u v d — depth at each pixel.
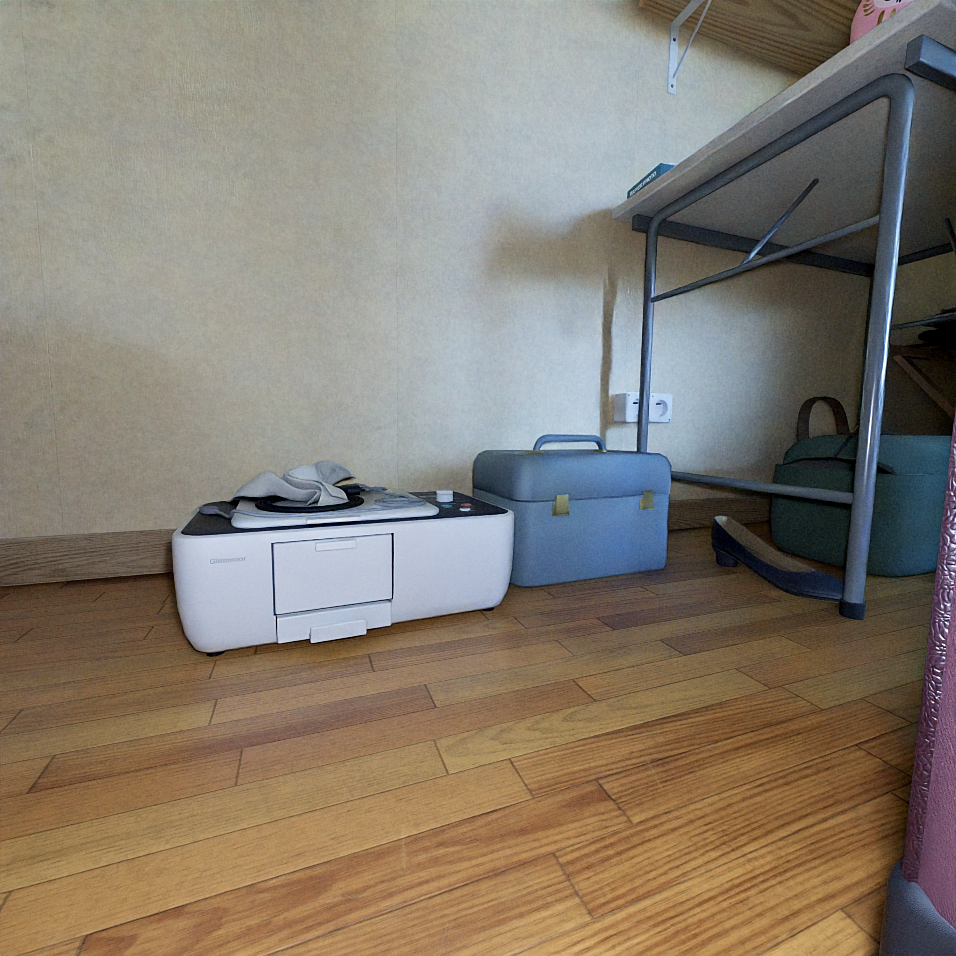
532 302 0.969
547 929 0.231
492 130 0.902
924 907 0.147
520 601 0.668
